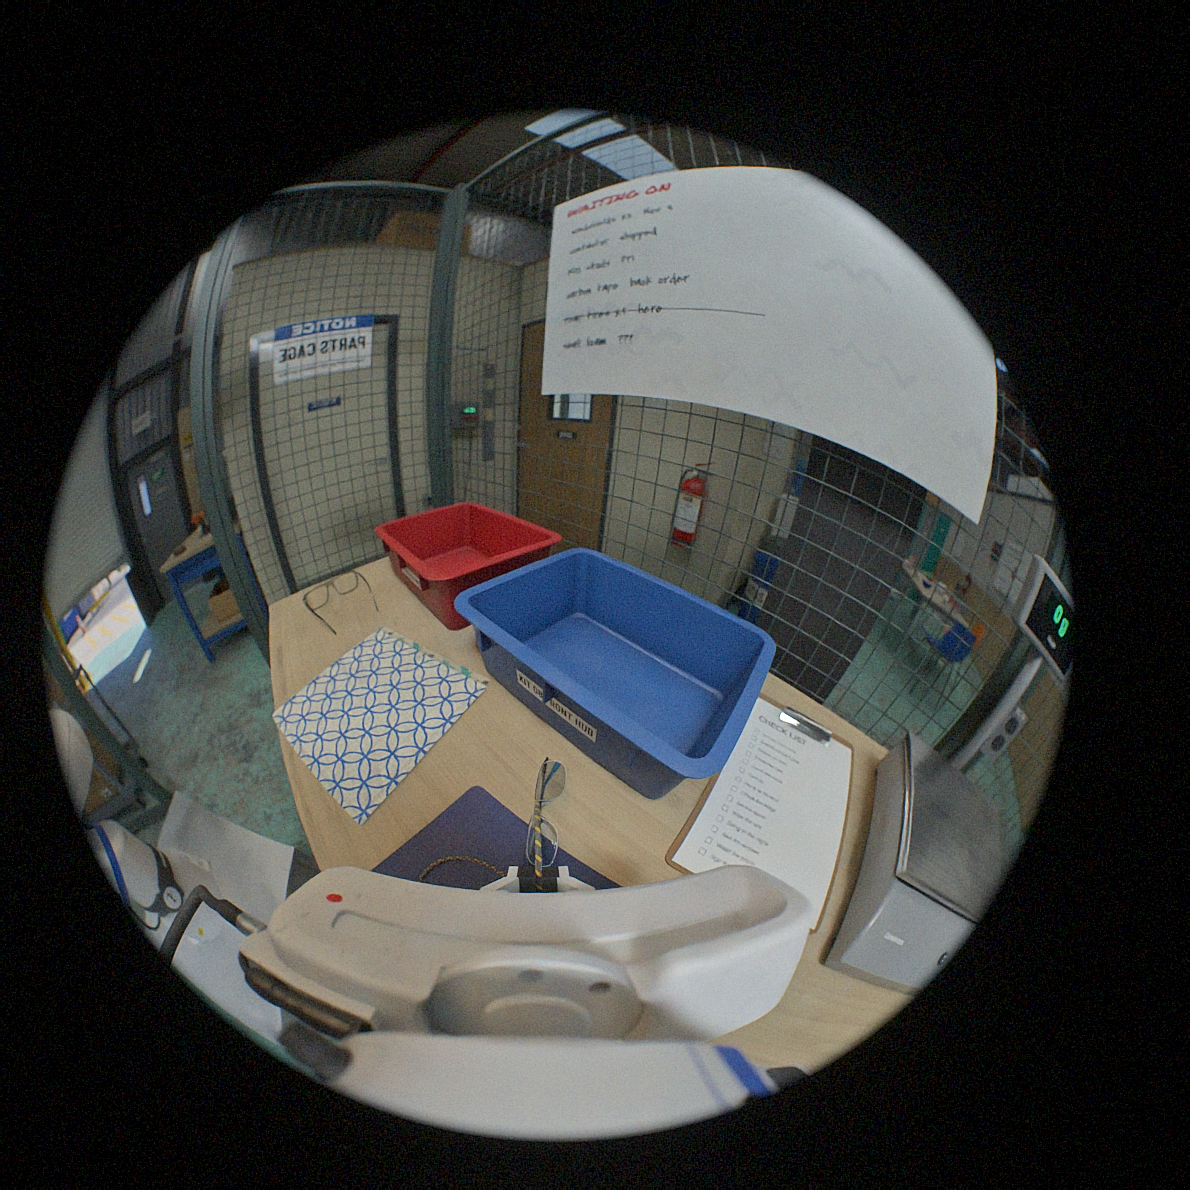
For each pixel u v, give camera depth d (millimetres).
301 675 411
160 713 923
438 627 538
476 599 410
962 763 150
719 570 1726
